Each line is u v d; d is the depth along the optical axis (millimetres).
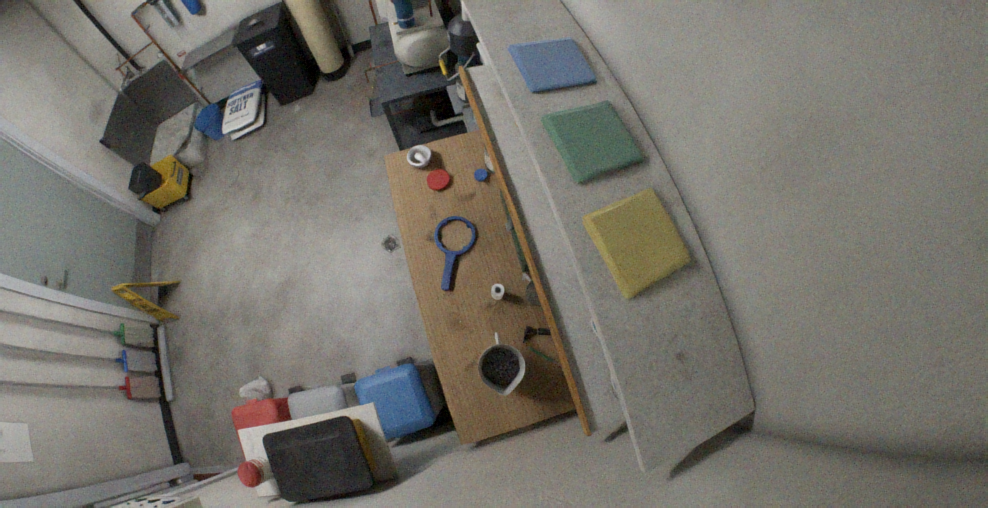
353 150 2393
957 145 112
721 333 528
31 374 635
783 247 385
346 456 846
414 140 2339
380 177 2341
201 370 1904
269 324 2035
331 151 2386
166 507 572
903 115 162
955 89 95
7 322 527
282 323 2044
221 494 926
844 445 292
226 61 2077
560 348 808
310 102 2510
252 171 2325
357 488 821
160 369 1834
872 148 212
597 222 560
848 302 288
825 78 238
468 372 1182
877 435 237
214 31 1755
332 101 2515
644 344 519
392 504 736
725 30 346
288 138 2411
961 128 103
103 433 1065
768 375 456
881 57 160
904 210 192
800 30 239
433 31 1486
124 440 1223
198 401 1840
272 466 813
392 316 2100
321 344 2028
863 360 268
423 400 1468
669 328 527
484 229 1319
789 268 381
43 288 851
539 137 606
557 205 573
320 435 857
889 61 154
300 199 2276
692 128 500
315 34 2050
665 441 479
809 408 366
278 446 835
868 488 194
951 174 127
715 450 509
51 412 706
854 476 229
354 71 2608
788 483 306
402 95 1765
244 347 1980
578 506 515
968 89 81
